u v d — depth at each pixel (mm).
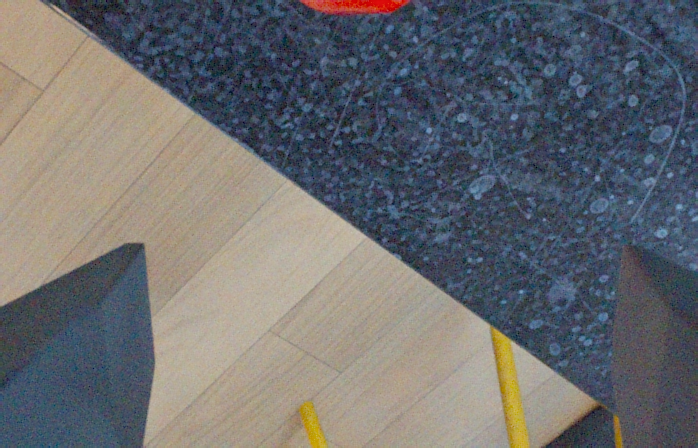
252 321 1705
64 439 78
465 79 378
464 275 444
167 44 347
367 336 1779
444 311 1773
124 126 1418
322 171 393
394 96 377
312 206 1569
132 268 94
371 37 359
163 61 351
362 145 389
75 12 334
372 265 1672
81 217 1505
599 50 381
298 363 1791
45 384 75
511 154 405
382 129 386
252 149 381
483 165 406
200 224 1553
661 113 405
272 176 1519
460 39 367
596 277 460
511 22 366
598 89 392
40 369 74
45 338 76
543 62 379
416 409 1932
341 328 1754
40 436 74
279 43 354
